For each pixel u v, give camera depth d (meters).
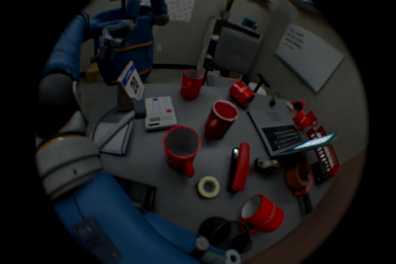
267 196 0.297
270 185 0.321
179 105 0.429
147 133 0.336
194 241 0.086
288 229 0.228
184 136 0.298
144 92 0.431
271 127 0.459
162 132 0.350
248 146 0.319
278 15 1.012
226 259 0.078
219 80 1.105
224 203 0.268
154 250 0.051
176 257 0.054
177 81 1.718
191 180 0.289
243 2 0.988
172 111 0.384
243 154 0.300
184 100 0.450
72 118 0.072
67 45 0.061
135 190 0.193
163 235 0.072
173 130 0.263
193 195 0.267
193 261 0.057
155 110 0.372
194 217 0.234
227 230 0.222
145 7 0.444
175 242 0.072
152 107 0.377
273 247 0.187
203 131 0.386
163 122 0.349
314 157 0.453
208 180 0.284
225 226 0.228
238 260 0.080
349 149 0.486
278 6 0.912
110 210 0.058
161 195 0.249
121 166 0.260
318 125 0.890
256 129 0.451
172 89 0.474
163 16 0.554
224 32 0.809
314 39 0.665
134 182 0.209
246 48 0.923
